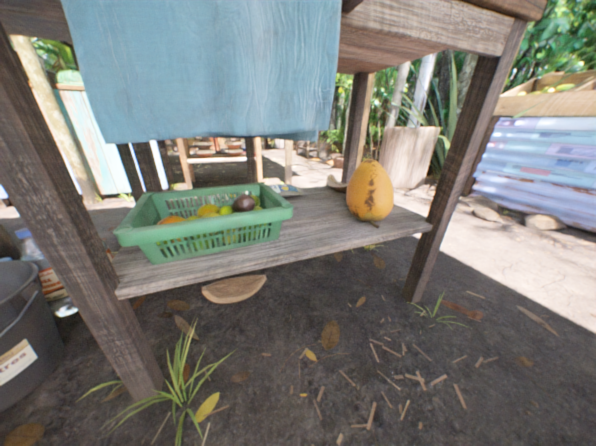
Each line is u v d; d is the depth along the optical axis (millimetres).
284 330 653
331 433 434
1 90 216
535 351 600
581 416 465
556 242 1185
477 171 1857
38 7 399
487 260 1014
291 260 483
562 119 1392
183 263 441
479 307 746
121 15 184
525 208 1542
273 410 469
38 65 1272
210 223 411
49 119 1372
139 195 778
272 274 899
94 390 500
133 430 435
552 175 1444
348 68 784
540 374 544
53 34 519
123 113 213
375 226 594
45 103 1332
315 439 426
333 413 465
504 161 1673
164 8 192
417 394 500
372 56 649
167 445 415
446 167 571
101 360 563
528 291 823
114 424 443
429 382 524
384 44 554
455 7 358
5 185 246
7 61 226
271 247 503
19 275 545
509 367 559
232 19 206
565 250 1107
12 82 228
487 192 1752
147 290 385
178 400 472
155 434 430
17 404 473
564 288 841
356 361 569
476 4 371
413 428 443
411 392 504
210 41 215
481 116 488
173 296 777
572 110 1362
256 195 683
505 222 1432
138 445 415
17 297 442
